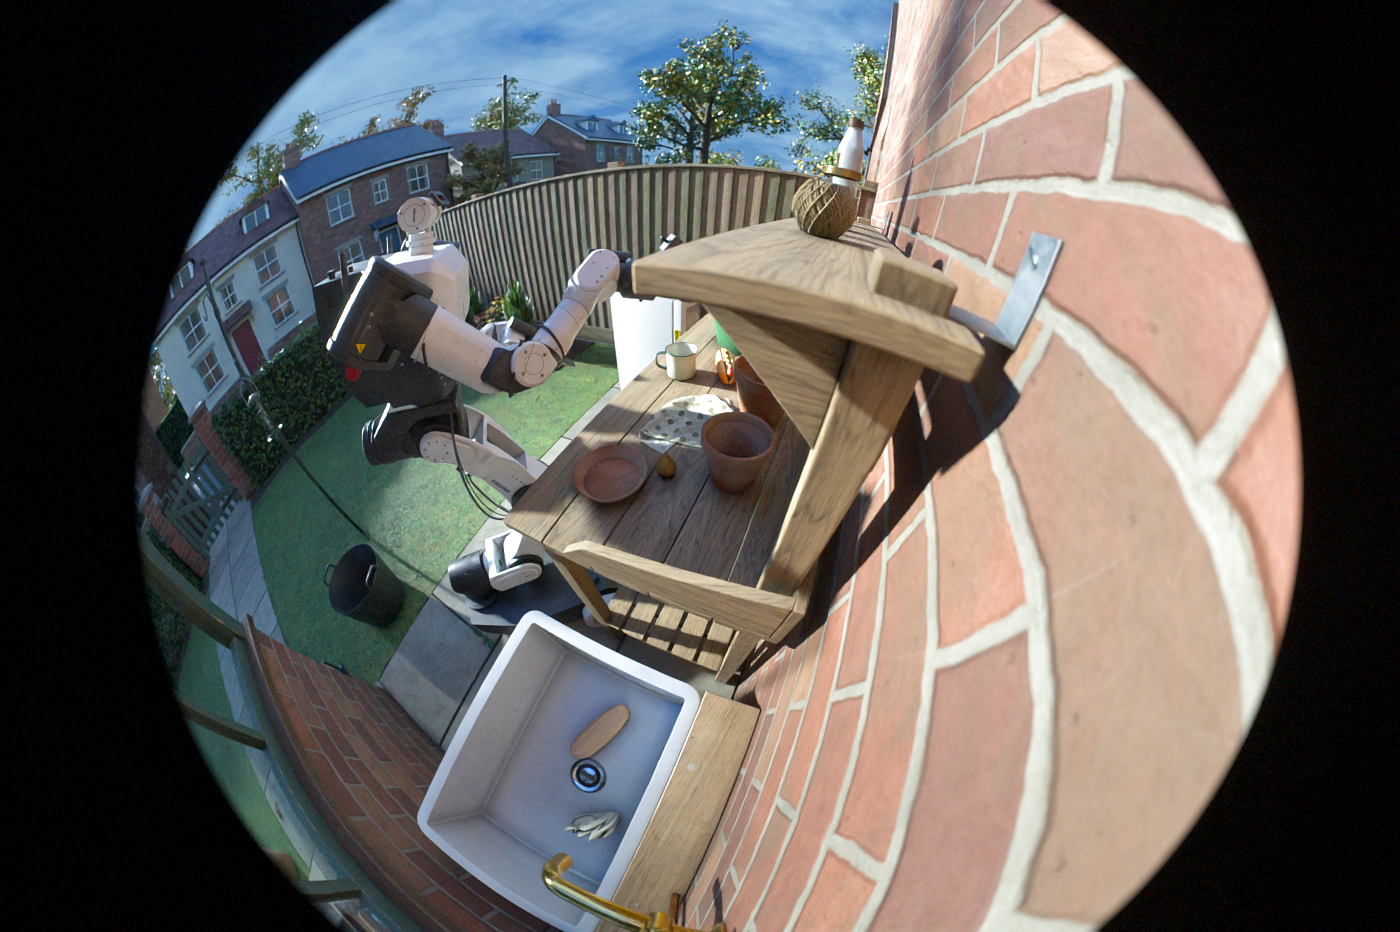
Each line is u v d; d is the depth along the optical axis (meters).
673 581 0.427
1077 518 0.075
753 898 0.139
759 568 0.544
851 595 0.320
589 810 0.503
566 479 0.637
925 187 0.344
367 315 0.248
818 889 0.095
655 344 1.559
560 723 0.635
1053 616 0.073
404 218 0.284
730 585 0.404
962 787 0.072
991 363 0.158
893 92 0.932
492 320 2.364
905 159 0.530
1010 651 0.088
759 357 0.210
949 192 0.240
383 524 1.387
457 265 0.426
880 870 0.074
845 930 0.054
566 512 0.586
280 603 0.833
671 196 1.705
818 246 0.232
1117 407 0.059
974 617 0.120
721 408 0.779
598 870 0.398
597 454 0.662
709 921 0.158
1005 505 0.123
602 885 0.279
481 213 2.027
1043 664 0.069
